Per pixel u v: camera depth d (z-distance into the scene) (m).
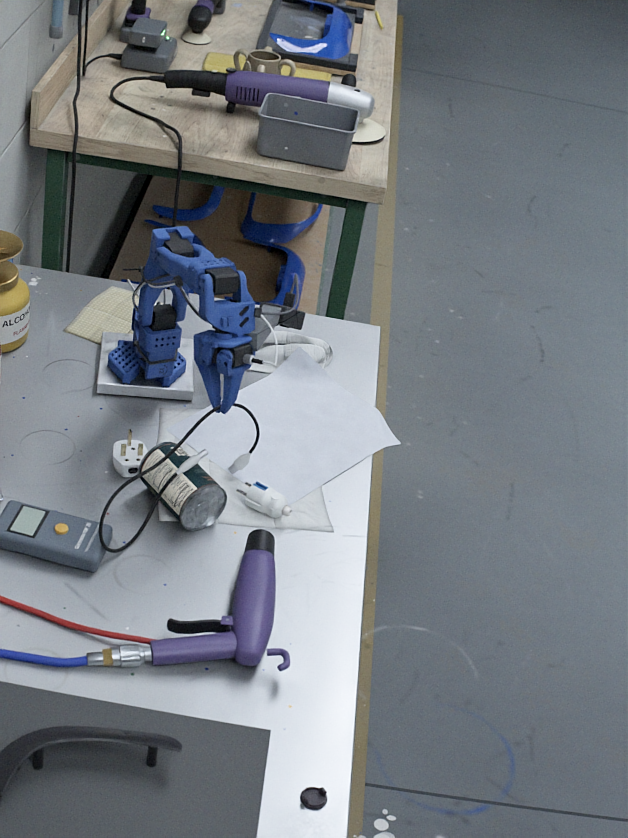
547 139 5.264
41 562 1.442
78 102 2.547
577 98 5.780
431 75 5.688
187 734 1.264
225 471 1.633
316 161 2.447
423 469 3.216
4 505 1.511
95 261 3.596
